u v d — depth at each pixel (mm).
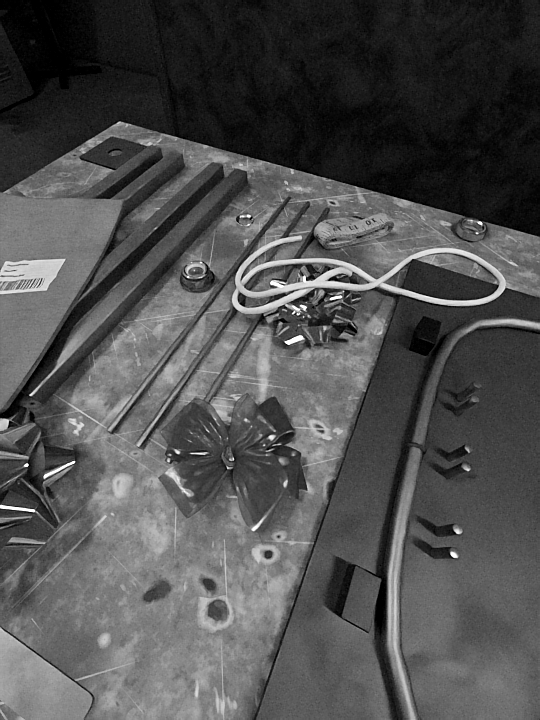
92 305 348
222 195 434
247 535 239
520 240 432
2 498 239
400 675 186
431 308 353
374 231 423
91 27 2657
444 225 445
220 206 436
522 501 250
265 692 190
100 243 372
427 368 312
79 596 217
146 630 209
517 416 287
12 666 197
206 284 366
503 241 430
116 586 221
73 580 222
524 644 204
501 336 335
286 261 381
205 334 335
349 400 300
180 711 190
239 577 225
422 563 226
